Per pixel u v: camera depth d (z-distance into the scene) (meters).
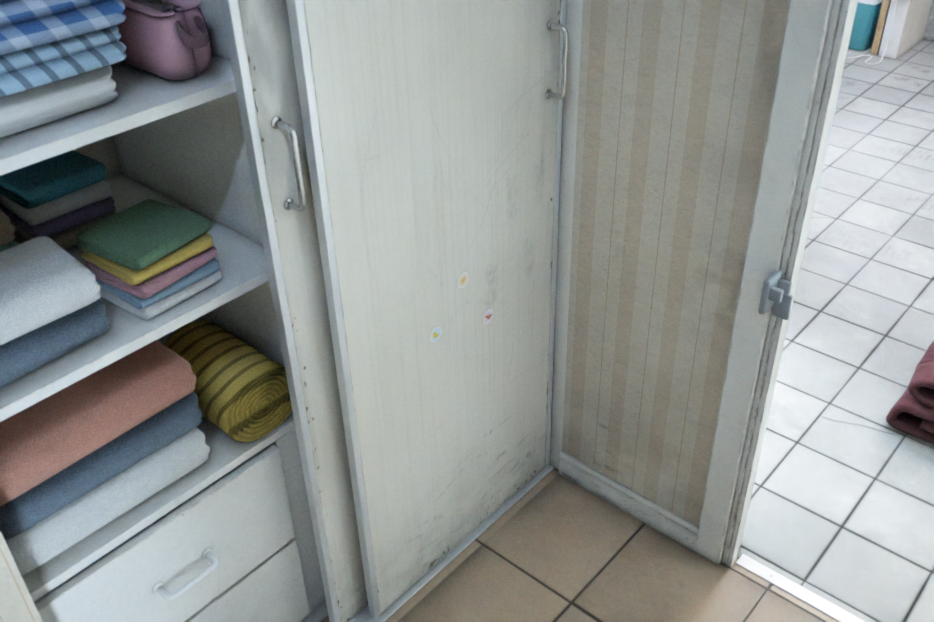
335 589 1.799
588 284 1.893
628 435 2.017
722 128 1.521
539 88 1.648
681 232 1.673
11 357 1.208
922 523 2.077
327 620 1.898
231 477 1.559
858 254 3.056
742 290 1.624
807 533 2.060
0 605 1.122
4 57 1.069
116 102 1.217
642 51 1.558
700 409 1.837
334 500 1.689
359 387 1.564
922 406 2.278
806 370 2.548
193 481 1.518
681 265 1.707
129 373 1.414
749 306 1.630
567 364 2.049
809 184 1.462
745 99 1.469
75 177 1.492
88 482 1.368
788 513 2.111
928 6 4.714
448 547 2.015
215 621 1.656
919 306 2.794
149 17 1.223
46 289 1.221
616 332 1.900
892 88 4.288
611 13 1.566
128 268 1.315
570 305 1.957
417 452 1.779
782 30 1.378
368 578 1.817
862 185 3.472
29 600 1.153
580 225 1.834
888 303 2.812
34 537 1.339
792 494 2.160
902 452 2.269
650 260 1.752
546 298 1.945
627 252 1.782
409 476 1.788
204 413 1.572
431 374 1.717
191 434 1.511
